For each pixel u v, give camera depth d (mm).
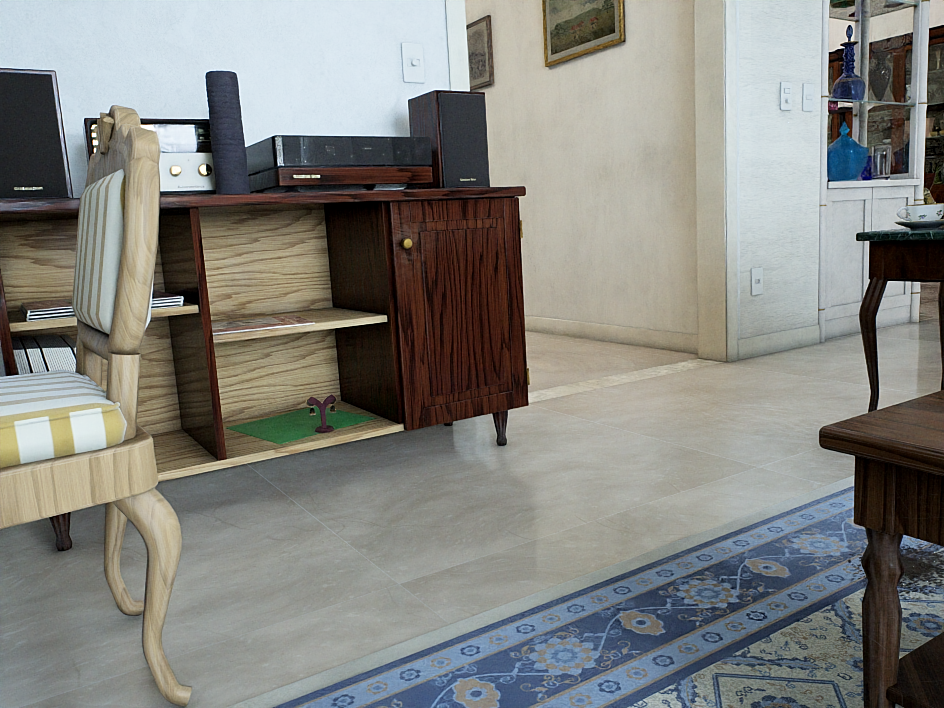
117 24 2005
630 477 1972
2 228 1896
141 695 1139
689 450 2169
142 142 983
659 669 1117
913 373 2975
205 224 2151
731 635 1195
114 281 1011
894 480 740
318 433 2032
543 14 4255
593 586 1382
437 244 2064
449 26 2508
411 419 2078
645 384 3057
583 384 3125
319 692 1109
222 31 2146
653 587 1365
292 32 2249
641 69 3736
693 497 1807
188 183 1875
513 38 4550
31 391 1054
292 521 1803
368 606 1371
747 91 3314
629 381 3131
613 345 4046
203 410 1900
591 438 2345
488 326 2179
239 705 1096
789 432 2287
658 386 3008
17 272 1922
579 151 4193
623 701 1048
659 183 3737
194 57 2114
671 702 1039
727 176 3286
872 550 776
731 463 2035
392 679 1131
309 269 2325
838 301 3876
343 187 2029
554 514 1752
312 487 2039
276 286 2277
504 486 1959
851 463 1980
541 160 4481
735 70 3245
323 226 2335
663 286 3805
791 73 3456
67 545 1707
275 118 2249
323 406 2046
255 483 2100
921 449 690
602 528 1656
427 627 1286
